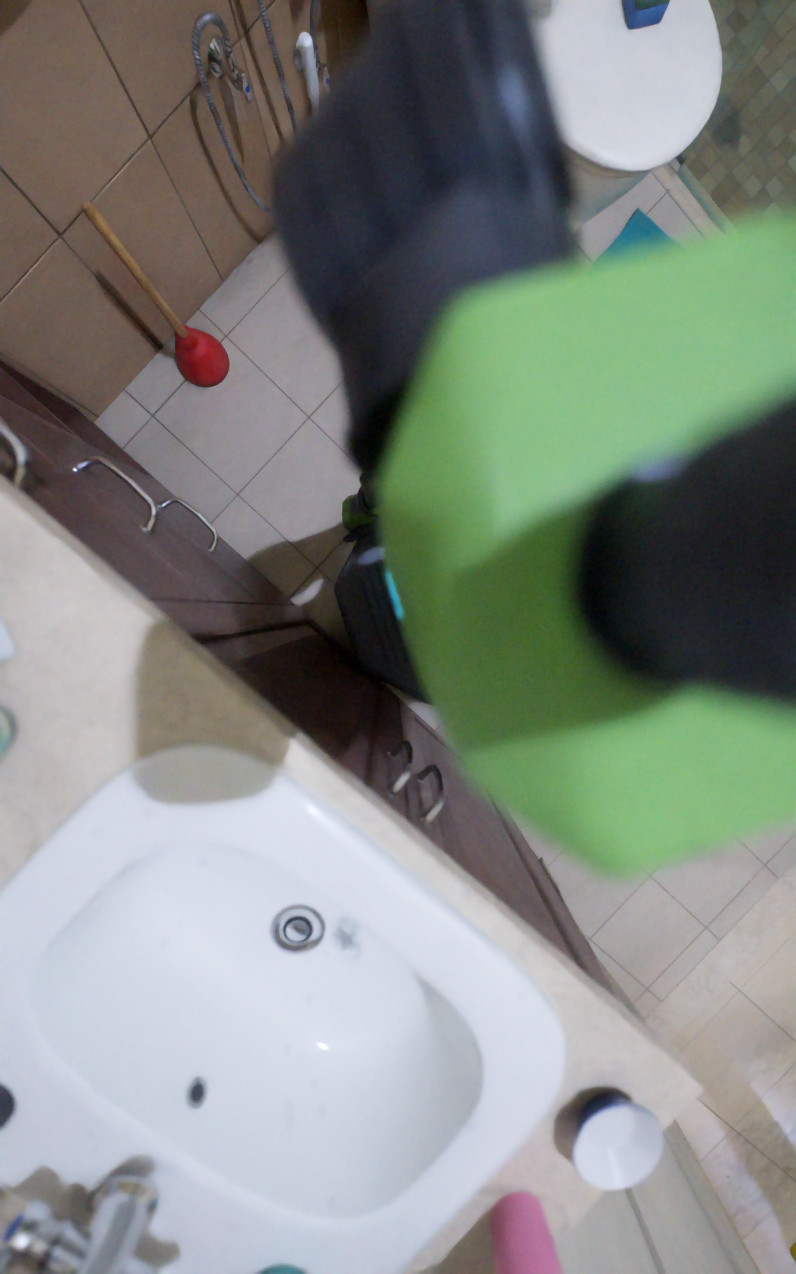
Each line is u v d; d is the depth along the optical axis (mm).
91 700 330
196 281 1019
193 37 652
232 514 1136
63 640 324
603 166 718
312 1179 392
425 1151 388
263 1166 382
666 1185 909
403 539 135
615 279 106
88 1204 347
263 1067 444
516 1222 387
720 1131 1474
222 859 465
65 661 325
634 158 710
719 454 69
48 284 789
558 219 133
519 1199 402
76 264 801
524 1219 388
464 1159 374
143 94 700
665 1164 976
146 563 495
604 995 413
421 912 348
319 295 159
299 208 147
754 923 1402
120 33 630
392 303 133
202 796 323
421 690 972
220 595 621
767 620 58
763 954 1419
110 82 660
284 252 160
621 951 1371
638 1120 399
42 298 798
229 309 1087
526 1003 365
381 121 126
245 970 480
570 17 674
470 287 125
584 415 108
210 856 462
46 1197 343
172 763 318
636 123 700
